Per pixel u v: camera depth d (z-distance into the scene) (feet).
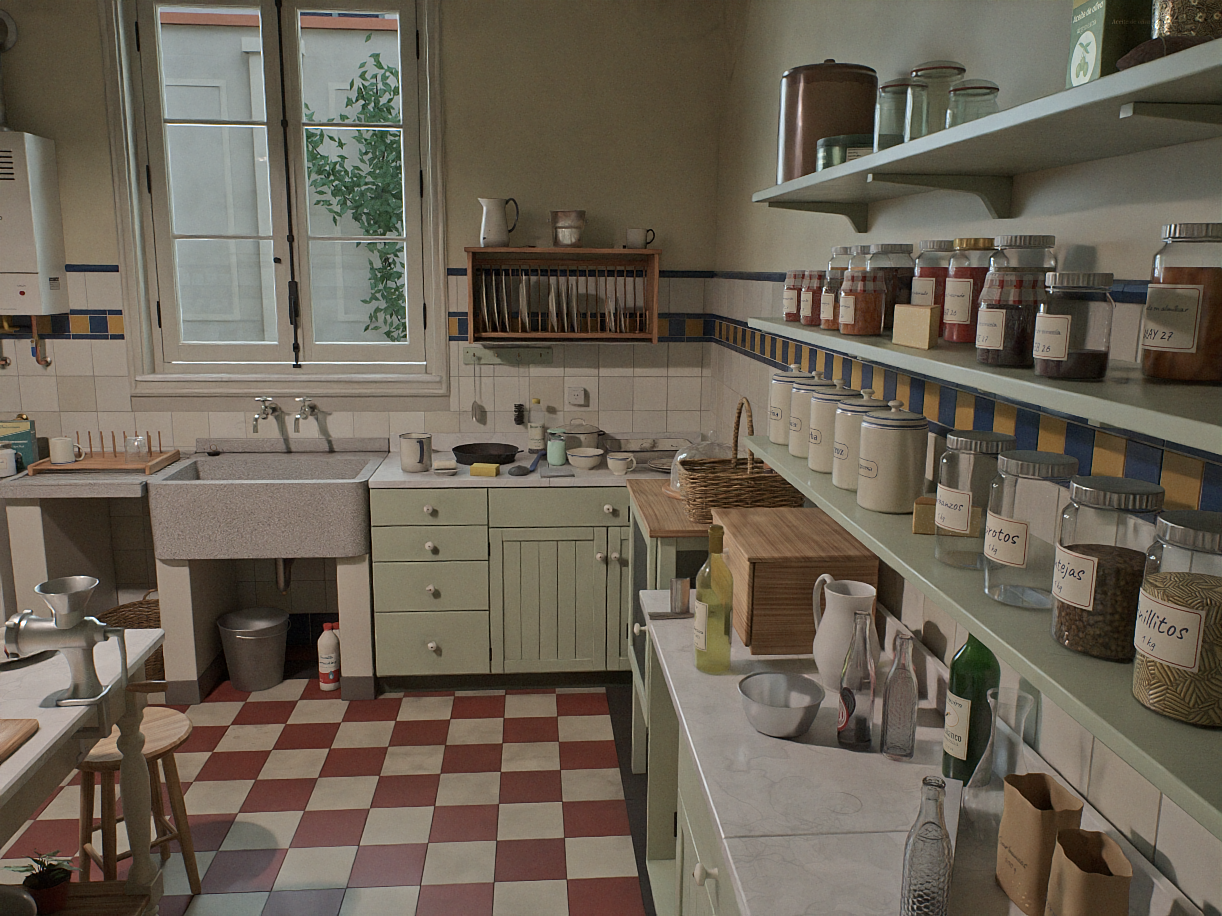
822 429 6.397
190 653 12.160
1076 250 4.641
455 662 12.433
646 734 10.634
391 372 13.871
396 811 9.928
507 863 9.082
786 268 9.905
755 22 11.202
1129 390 3.151
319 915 8.329
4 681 6.542
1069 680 3.222
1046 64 4.901
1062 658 3.405
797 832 4.651
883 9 7.152
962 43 5.851
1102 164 4.427
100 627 6.194
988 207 5.299
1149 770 2.714
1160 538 2.965
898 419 5.305
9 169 11.994
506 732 11.637
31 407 13.282
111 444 13.463
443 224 13.227
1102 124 3.392
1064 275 3.360
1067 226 4.718
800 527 7.375
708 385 13.993
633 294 13.660
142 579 13.854
